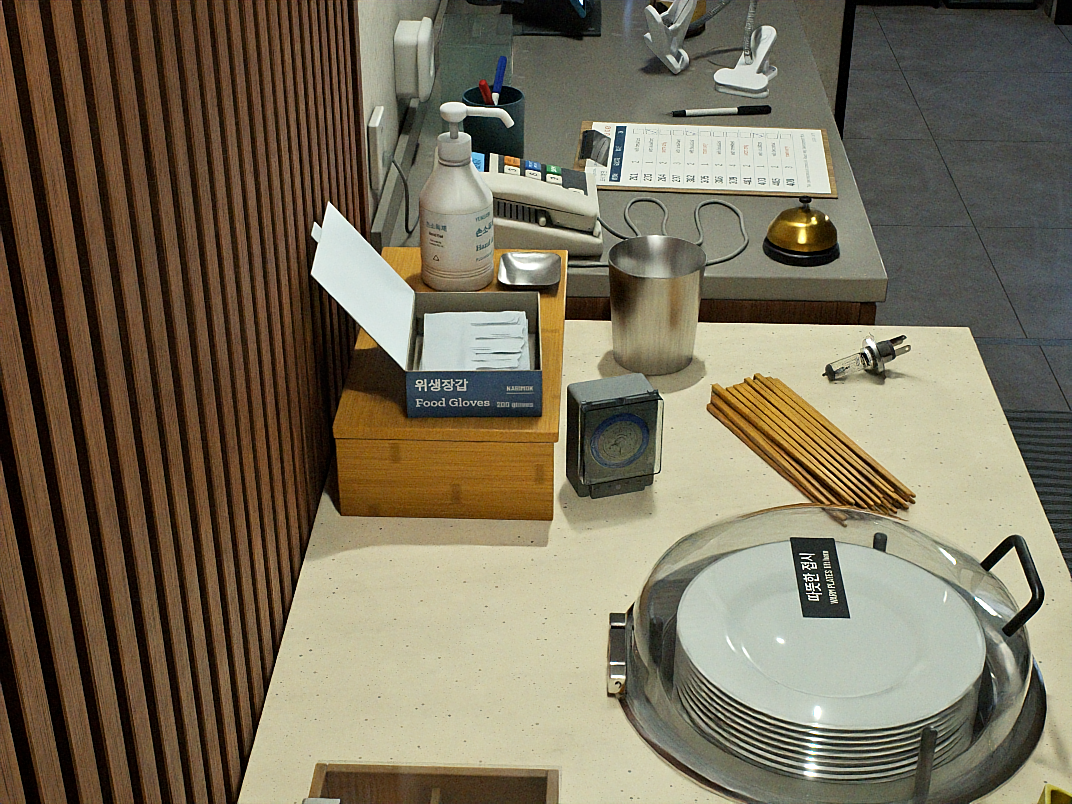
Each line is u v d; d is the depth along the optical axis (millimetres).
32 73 701
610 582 1356
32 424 710
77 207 775
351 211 1632
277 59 1238
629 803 1135
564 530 1421
